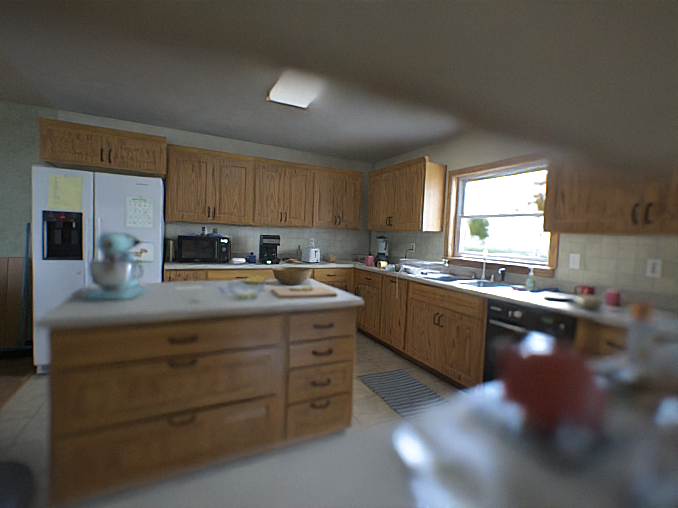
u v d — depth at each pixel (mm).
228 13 129
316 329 1814
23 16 125
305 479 497
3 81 2634
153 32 144
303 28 137
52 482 1329
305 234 4535
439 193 3604
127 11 131
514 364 646
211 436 1591
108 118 3428
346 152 4434
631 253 2139
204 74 156
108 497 1488
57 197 2643
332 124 3329
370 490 481
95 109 3187
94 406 1362
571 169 321
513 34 135
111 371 1380
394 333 3440
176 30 142
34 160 3180
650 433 232
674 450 214
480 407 750
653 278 2039
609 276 2246
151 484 1567
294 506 447
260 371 1683
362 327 4030
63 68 2369
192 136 3806
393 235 4498
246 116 3203
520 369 646
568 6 118
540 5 118
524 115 220
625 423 708
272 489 475
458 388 2773
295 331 1757
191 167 3533
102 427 1396
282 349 1751
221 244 3598
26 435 1939
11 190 3118
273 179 3957
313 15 128
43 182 2598
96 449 1377
